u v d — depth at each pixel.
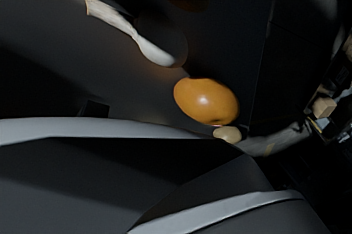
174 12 0.117
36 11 0.083
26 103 0.107
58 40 0.094
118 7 0.099
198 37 0.140
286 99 1.727
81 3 0.089
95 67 0.114
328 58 1.587
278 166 4.656
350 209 2.981
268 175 4.410
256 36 0.175
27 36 0.087
